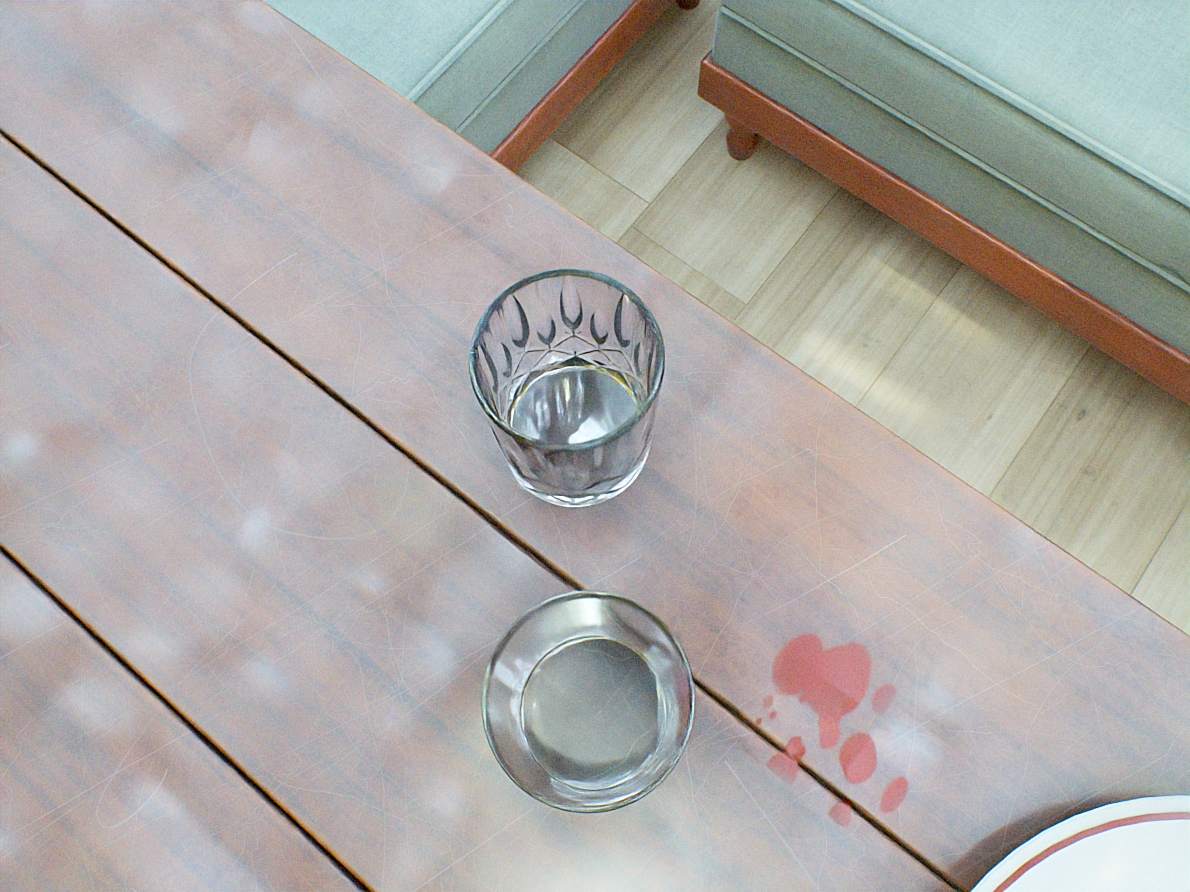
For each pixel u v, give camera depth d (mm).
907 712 449
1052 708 448
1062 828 410
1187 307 1042
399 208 540
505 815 438
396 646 463
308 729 452
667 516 481
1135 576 1214
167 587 475
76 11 589
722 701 454
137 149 557
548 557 476
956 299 1341
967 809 435
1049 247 1107
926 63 995
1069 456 1265
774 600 466
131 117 564
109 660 465
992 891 404
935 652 457
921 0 990
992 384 1300
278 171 550
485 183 544
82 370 513
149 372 512
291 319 520
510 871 431
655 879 428
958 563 470
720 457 490
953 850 430
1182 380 1122
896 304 1341
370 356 512
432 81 985
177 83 571
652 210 1397
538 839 435
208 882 432
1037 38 968
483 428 498
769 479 486
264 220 540
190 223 540
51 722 456
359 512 485
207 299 526
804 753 444
